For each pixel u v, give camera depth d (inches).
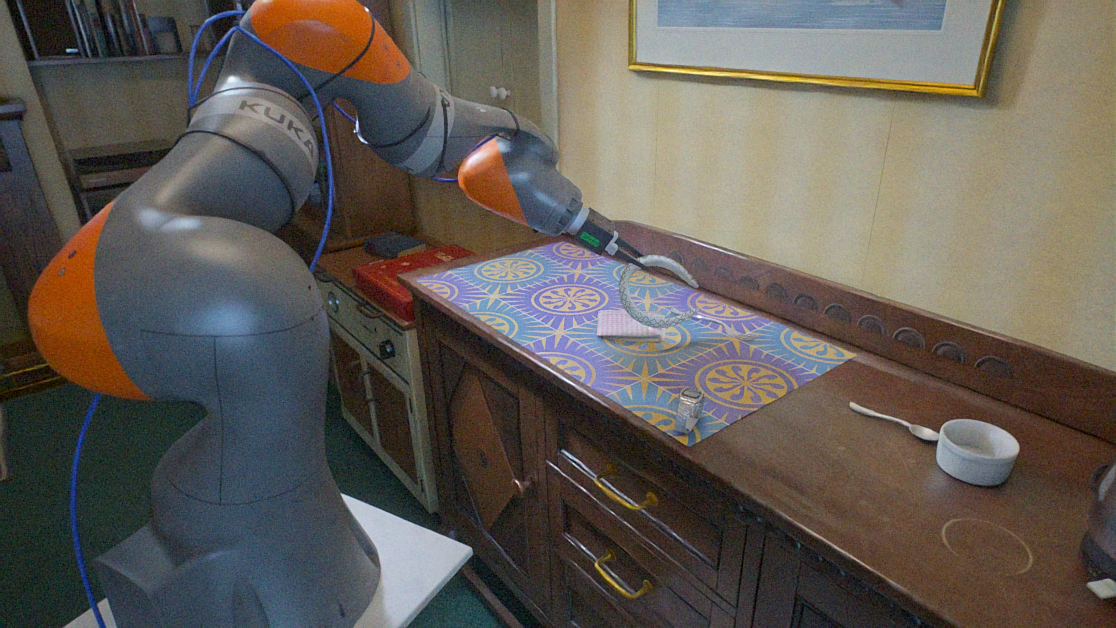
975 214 40.64
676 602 43.30
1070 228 37.02
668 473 39.72
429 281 60.06
